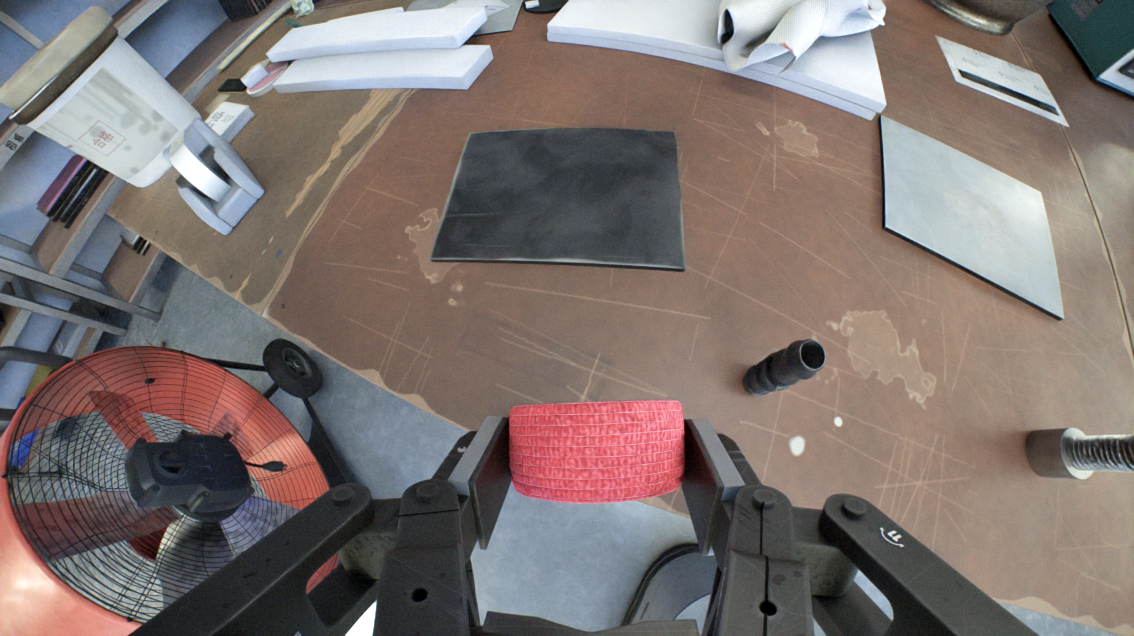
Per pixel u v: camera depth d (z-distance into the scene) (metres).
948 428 0.146
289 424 0.830
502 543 0.822
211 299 1.213
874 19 0.201
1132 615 0.090
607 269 0.201
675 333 0.186
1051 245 0.165
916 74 0.238
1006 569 0.116
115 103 0.245
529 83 0.265
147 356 0.533
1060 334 0.149
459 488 0.077
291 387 0.855
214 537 0.491
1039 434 0.129
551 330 0.194
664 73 0.254
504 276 0.207
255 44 0.425
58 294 1.112
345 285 0.220
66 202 0.821
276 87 0.323
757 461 0.160
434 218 0.227
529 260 0.204
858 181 0.204
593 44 0.274
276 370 0.830
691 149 0.224
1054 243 0.169
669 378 0.179
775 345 0.177
